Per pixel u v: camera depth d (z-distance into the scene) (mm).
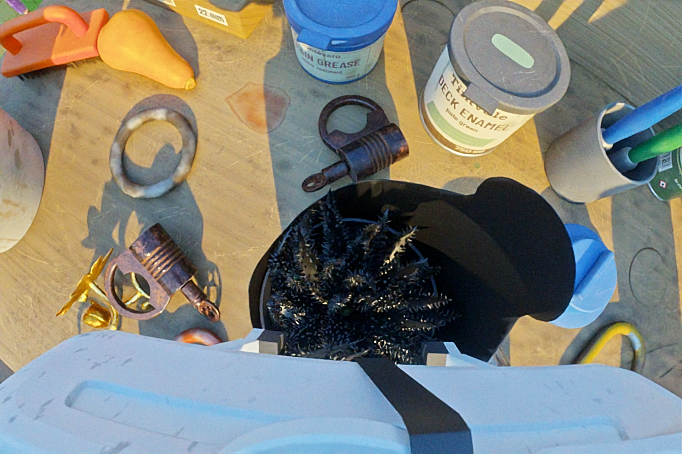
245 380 101
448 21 398
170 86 354
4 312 325
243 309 343
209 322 339
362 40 297
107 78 370
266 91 374
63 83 367
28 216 329
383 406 92
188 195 355
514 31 267
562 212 372
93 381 87
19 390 71
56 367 88
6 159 275
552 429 83
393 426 63
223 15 348
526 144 380
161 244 303
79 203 348
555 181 363
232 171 361
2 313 325
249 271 348
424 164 371
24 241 339
